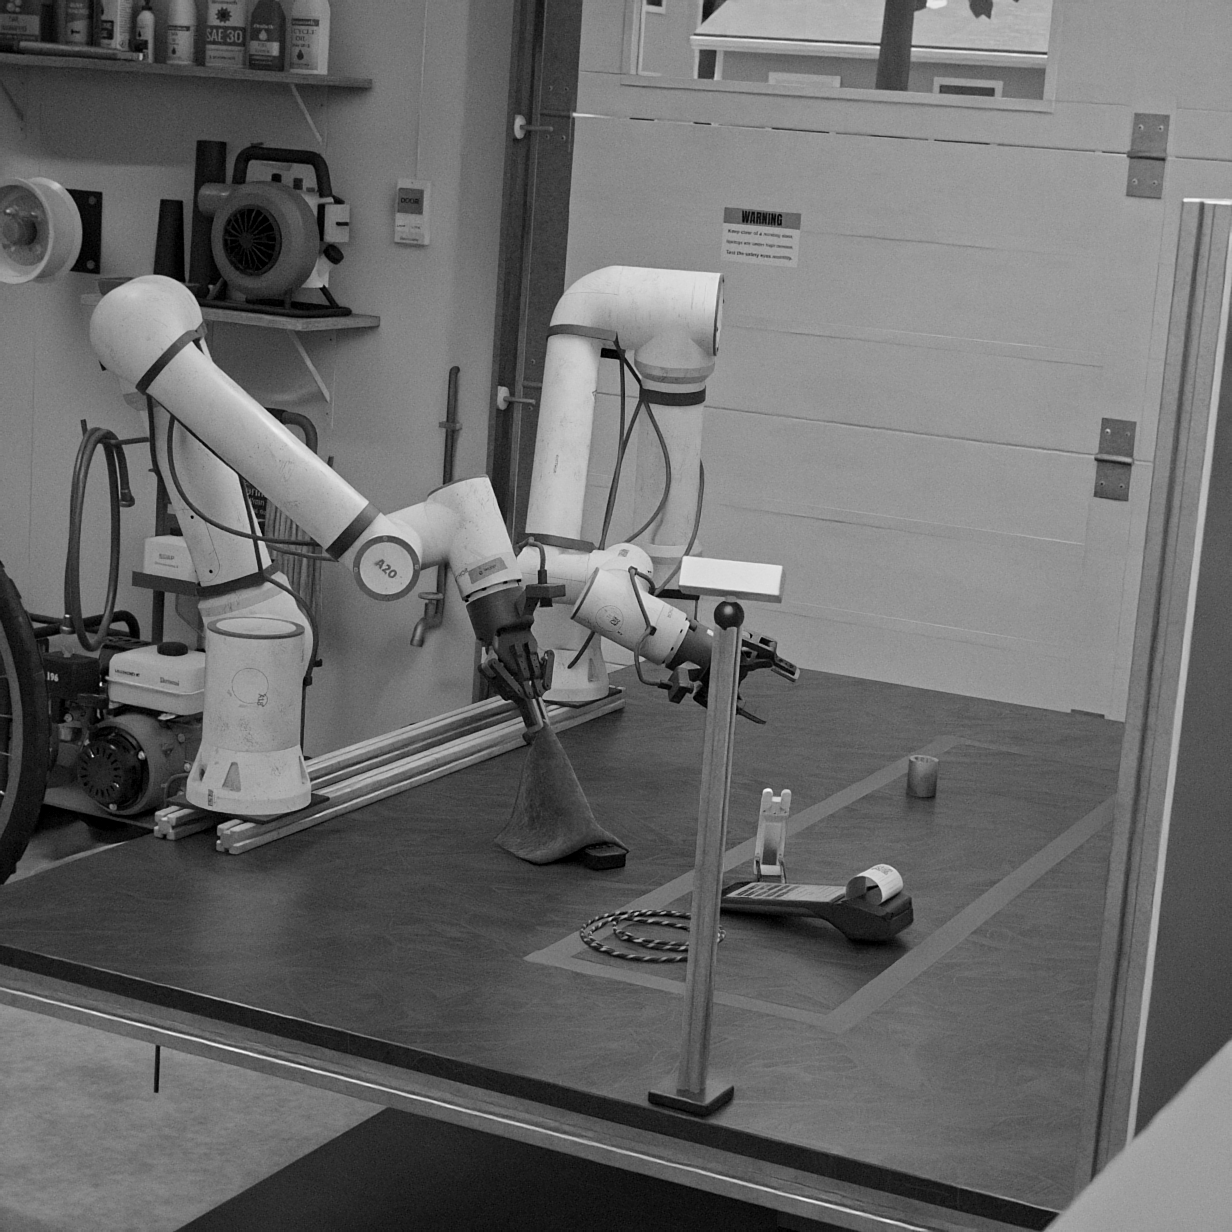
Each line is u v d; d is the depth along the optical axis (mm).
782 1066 2464
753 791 3473
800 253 4838
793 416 4892
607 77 4978
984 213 4657
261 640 3036
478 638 3151
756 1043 2521
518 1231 3219
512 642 3145
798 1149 2277
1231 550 2135
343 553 3043
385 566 3038
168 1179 3867
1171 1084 2236
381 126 5299
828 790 3506
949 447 4751
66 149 5692
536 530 3564
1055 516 4673
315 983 2602
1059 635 4701
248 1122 4101
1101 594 4651
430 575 5395
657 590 3603
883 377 4794
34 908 2774
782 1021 2588
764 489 4942
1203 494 2032
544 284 5105
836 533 4883
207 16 5344
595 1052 2466
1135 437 4580
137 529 5747
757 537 4963
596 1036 2509
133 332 2987
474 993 2606
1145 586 2064
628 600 3447
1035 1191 2212
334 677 5548
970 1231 2236
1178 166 4479
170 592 5449
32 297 5795
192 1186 3848
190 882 2903
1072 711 4705
